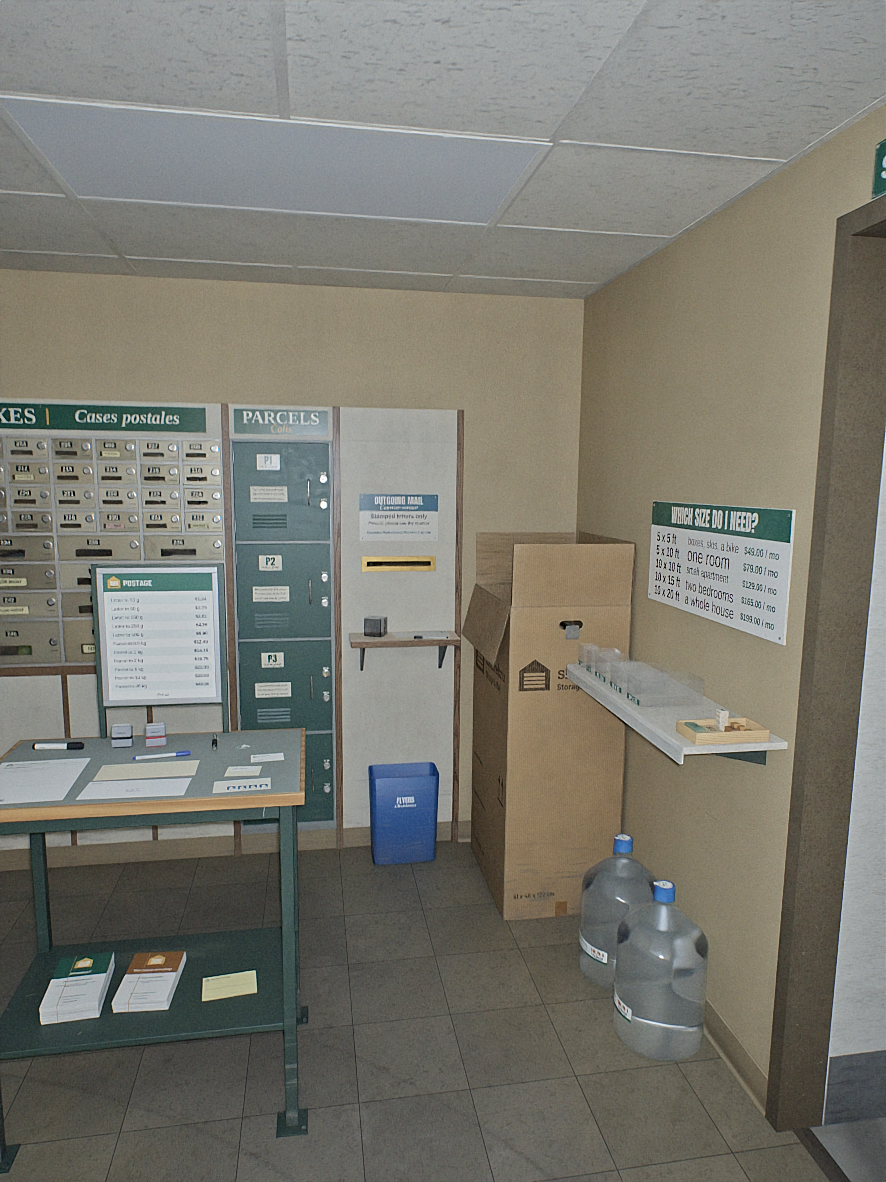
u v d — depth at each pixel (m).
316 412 3.217
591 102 1.610
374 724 3.459
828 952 1.952
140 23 1.346
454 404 3.313
